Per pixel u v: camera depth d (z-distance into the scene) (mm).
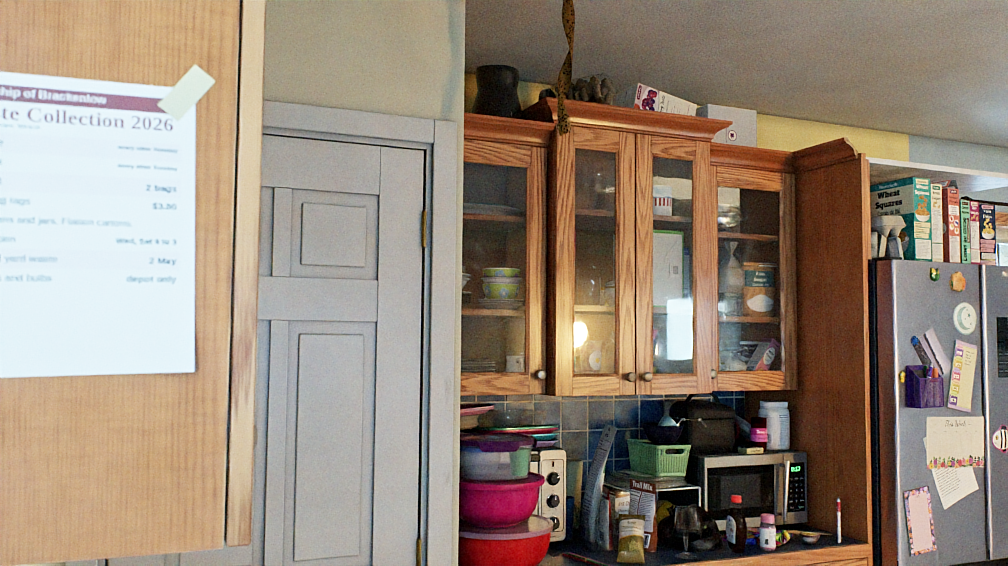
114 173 652
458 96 2188
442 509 2095
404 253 2111
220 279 679
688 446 2830
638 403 3099
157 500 652
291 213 2018
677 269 2845
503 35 2548
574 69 2861
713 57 2727
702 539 2580
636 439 2973
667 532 2616
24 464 619
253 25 701
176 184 669
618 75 2921
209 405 670
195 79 679
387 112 2112
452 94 2182
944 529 2737
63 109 641
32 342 625
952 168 3012
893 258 2737
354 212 2071
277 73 2012
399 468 2077
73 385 634
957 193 2982
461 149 2183
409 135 2115
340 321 2049
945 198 2967
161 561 1859
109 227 649
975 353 2825
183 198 671
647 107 2831
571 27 2023
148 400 653
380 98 2107
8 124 626
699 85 3027
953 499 2758
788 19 2401
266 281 1978
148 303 656
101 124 650
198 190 676
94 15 653
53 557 623
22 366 621
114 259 649
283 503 1966
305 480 1991
